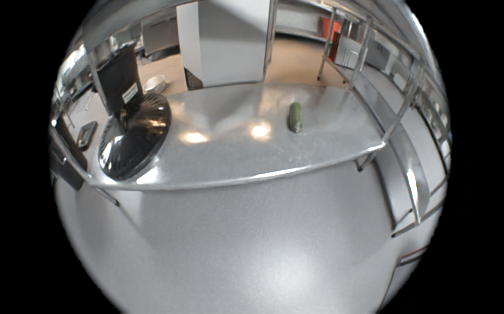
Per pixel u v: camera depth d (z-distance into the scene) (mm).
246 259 561
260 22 847
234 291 453
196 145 541
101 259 313
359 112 737
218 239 611
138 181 432
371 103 835
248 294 446
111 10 117
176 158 504
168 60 1705
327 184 796
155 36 1447
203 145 543
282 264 545
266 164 512
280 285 475
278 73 1473
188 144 542
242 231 644
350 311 259
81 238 293
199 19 581
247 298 431
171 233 593
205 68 828
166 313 280
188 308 347
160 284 399
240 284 480
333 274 474
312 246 592
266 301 420
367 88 981
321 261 535
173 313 296
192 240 591
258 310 385
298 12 2214
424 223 408
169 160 497
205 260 540
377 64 2281
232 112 647
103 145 451
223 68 924
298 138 584
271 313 370
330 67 1801
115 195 634
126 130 484
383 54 2025
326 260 534
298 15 2271
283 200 743
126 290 270
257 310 385
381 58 2127
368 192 749
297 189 779
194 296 405
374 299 234
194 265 515
